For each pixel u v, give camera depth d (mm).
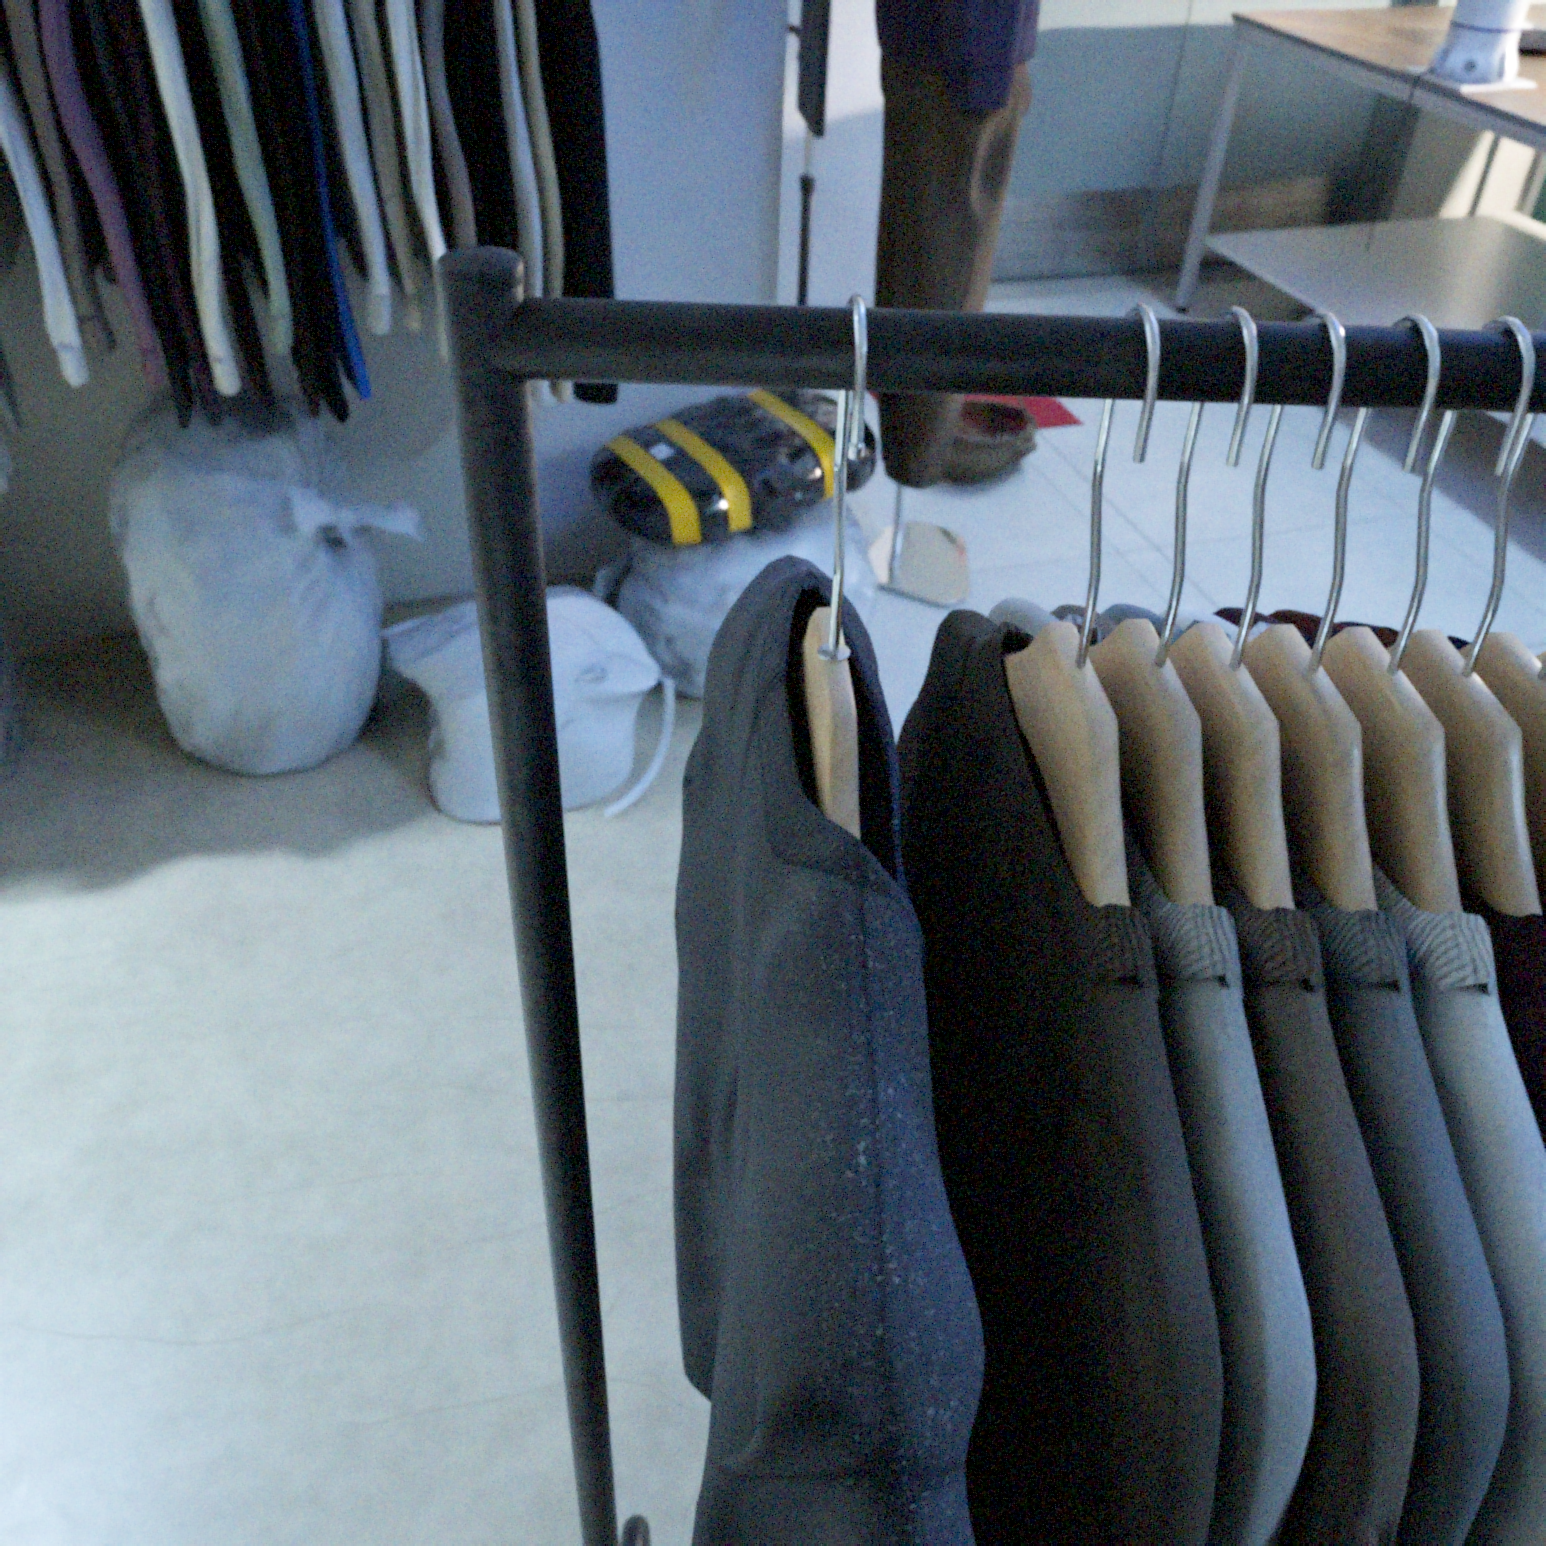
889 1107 418
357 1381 1658
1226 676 507
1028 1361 579
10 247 2132
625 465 2618
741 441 2636
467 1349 1694
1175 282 4752
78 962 2166
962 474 3550
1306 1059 444
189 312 2049
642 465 2606
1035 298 4593
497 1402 1644
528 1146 1926
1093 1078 459
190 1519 1531
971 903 656
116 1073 2001
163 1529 1522
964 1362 406
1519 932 466
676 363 431
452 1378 1665
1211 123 4579
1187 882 477
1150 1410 403
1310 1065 443
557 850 562
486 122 2093
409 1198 1856
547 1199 702
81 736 2610
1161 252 4807
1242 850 489
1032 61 4289
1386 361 431
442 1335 1707
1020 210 4567
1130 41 4339
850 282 4389
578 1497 903
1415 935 475
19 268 2415
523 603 487
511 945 2224
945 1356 400
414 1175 1884
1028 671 559
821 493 2650
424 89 1988
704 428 2688
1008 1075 582
